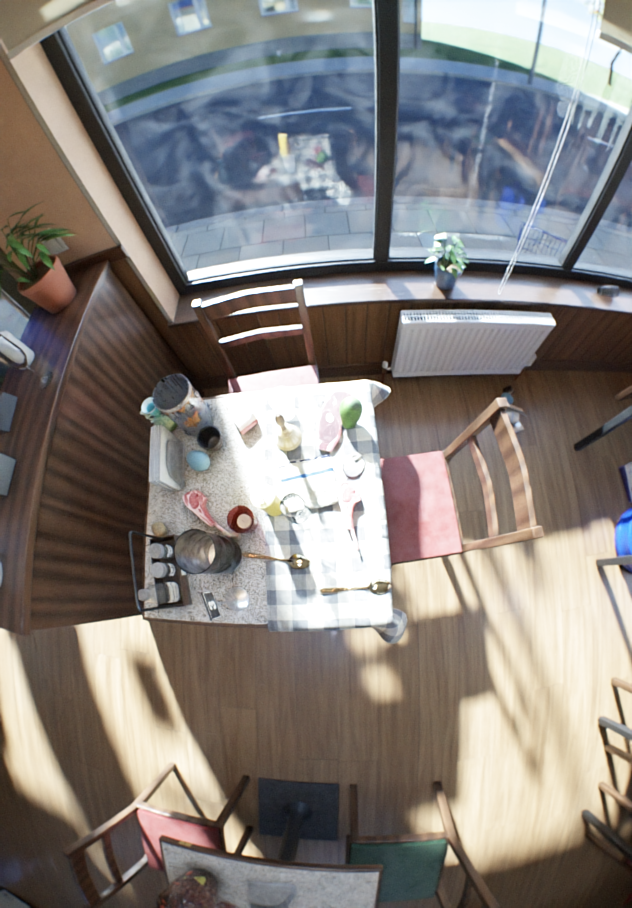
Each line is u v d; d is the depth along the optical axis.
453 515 1.115
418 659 1.349
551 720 1.125
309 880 0.509
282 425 0.867
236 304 1.089
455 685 1.280
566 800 0.911
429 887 0.591
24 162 0.575
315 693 1.347
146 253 1.123
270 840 1.057
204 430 0.963
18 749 1.267
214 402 1.049
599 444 1.558
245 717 1.331
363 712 1.291
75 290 0.937
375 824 1.053
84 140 0.651
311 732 1.279
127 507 1.131
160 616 0.844
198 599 0.852
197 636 1.491
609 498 1.453
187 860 0.549
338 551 0.856
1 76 0.299
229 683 1.398
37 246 0.701
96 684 1.430
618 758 0.932
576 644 1.240
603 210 0.862
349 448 0.946
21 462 0.735
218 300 1.059
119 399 1.116
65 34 0.333
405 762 1.172
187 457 0.943
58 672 1.461
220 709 1.353
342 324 1.470
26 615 0.607
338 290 1.332
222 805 1.154
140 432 1.253
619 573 1.313
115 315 1.074
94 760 1.260
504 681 1.247
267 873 0.527
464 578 1.447
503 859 0.828
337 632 1.437
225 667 1.427
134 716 1.358
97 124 0.634
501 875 0.773
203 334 1.496
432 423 1.721
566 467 1.547
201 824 0.811
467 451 1.649
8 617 0.595
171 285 1.353
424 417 1.738
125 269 1.073
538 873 0.713
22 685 1.435
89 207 0.797
